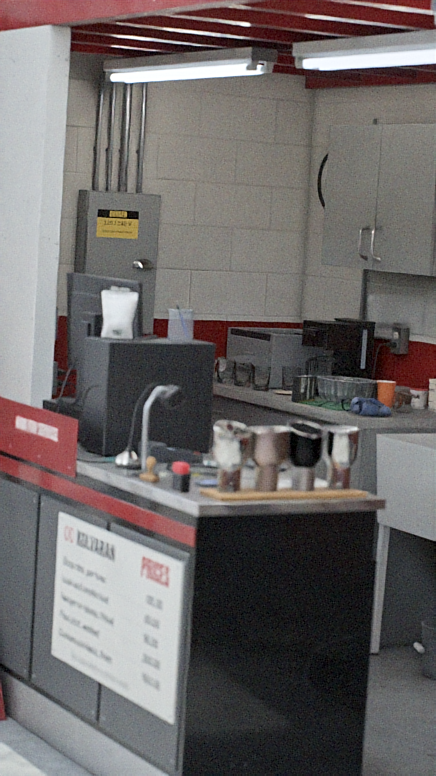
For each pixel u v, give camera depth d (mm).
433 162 7300
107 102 8118
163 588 5071
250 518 5013
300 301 8717
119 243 8112
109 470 5440
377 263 7635
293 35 6542
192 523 4952
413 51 6079
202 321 8473
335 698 5217
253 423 7951
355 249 7779
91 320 6077
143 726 5182
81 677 5538
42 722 5790
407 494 6939
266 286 8618
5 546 6052
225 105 8405
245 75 8438
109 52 7580
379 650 7278
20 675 5949
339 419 7291
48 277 6332
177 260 8374
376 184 7646
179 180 8334
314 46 6434
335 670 5206
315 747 5203
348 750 5260
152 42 7205
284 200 8613
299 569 5109
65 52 6269
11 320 6494
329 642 5186
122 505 5309
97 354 5724
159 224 8310
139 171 8189
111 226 8084
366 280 8231
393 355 8059
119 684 5302
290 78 8555
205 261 8445
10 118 6515
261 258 8587
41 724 5796
